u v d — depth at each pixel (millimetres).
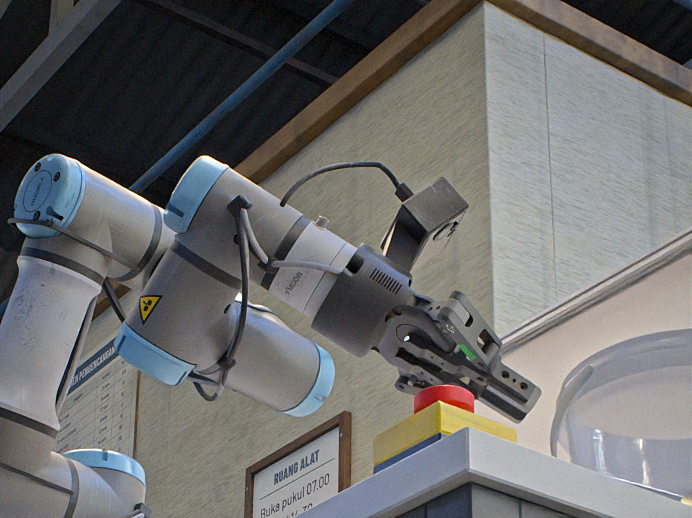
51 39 5814
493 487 1001
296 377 1353
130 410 4004
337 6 3427
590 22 3314
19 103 6045
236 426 3581
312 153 3591
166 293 1274
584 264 3114
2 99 6086
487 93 3107
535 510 1017
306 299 1268
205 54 7001
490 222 3000
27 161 7316
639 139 3338
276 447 3424
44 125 7155
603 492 1044
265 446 3461
